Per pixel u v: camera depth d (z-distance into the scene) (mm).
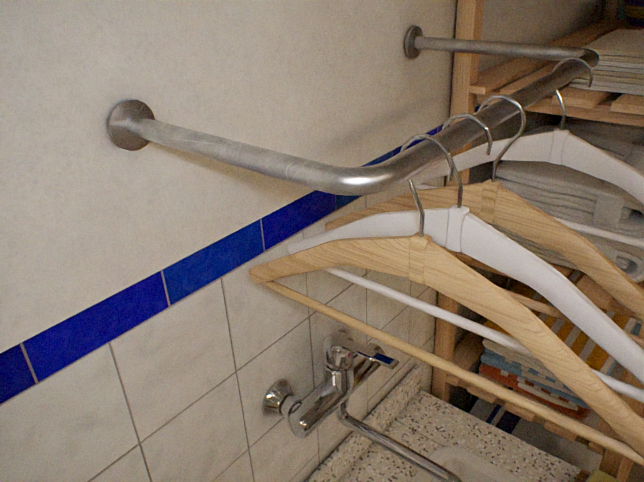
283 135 672
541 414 426
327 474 984
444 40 797
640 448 380
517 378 1213
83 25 450
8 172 436
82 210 494
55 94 447
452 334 1232
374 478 1032
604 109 857
